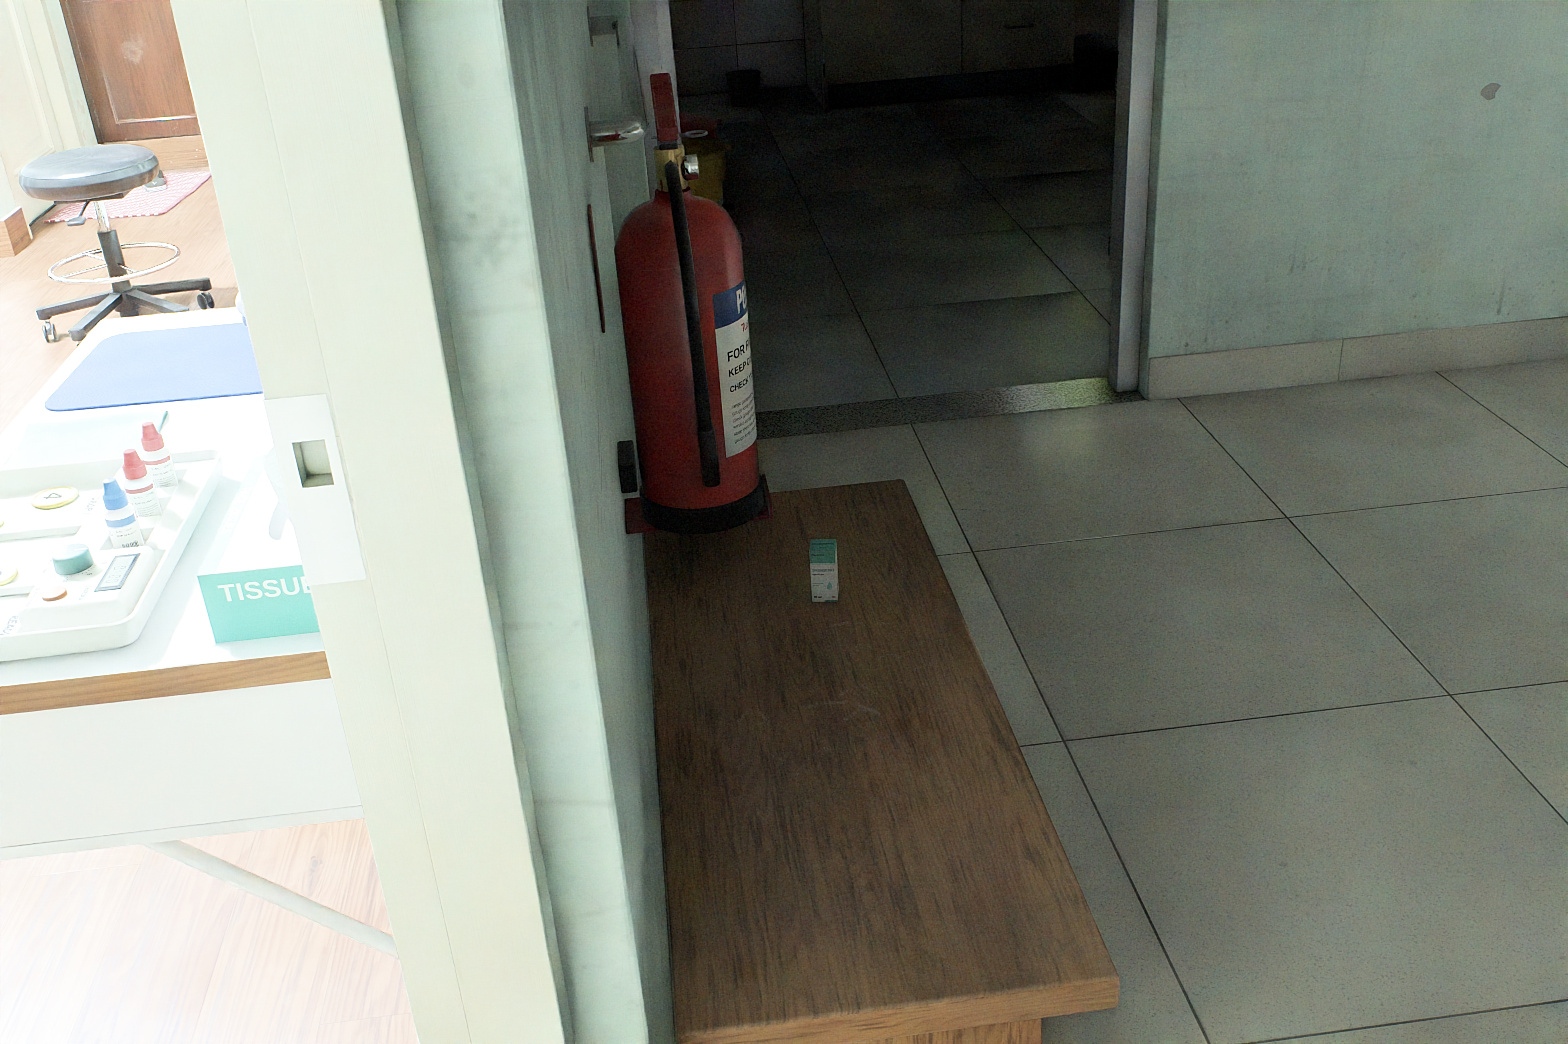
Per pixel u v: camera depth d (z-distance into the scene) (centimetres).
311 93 72.2
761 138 577.1
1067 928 125.3
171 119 582.2
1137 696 230.8
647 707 192.1
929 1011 119.2
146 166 391.7
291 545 105.5
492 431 86.6
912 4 593.2
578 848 101.0
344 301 77.1
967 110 598.5
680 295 165.0
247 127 73.8
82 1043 179.9
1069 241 437.5
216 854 210.2
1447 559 262.0
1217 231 315.8
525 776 95.7
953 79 615.4
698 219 164.1
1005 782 143.3
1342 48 301.0
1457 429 308.6
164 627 107.3
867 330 381.7
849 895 130.6
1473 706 223.2
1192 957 181.4
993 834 136.6
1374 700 226.1
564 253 109.4
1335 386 332.0
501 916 96.5
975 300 396.9
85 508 125.0
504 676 90.4
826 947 125.1
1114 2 656.3
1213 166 309.2
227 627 104.4
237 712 107.0
